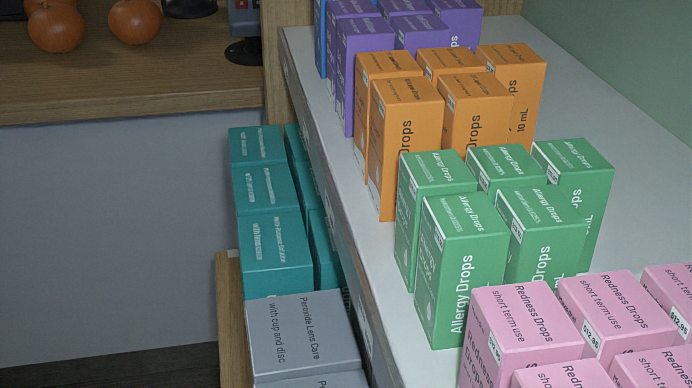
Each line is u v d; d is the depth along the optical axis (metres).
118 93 0.890
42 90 0.895
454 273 0.294
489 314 0.244
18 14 1.116
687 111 0.492
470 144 0.387
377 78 0.401
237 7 0.899
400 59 0.419
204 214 1.250
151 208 1.221
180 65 0.973
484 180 0.329
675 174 0.458
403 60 0.418
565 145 0.353
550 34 0.683
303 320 0.481
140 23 0.986
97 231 1.225
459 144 0.386
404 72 0.403
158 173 1.186
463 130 0.382
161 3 1.156
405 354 0.317
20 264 1.232
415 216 0.326
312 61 0.621
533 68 0.418
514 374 0.222
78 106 0.877
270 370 0.441
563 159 0.340
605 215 0.416
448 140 0.389
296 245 0.554
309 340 0.464
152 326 1.368
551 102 0.552
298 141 0.705
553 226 0.291
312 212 0.595
